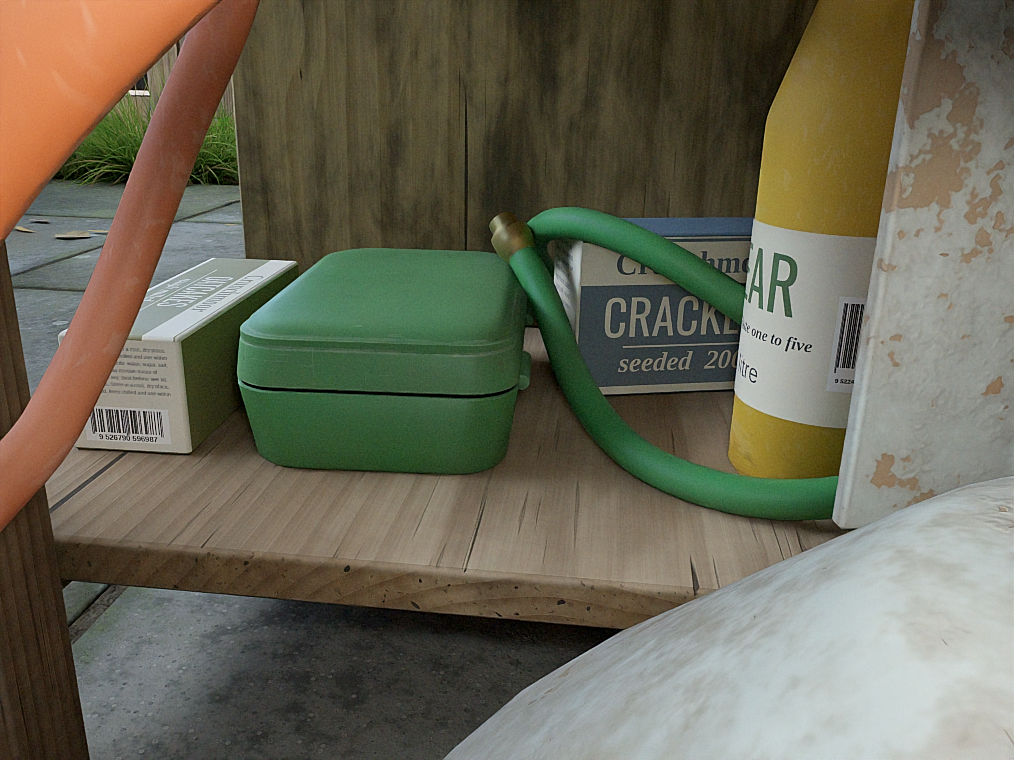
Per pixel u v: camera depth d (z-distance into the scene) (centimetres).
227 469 43.1
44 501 35.4
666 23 60.2
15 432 22.0
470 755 12.8
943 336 14.0
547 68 62.0
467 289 47.9
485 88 63.0
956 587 8.3
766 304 39.8
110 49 6.4
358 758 41.4
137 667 47.3
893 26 35.0
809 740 7.5
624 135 62.9
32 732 35.5
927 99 12.7
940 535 9.4
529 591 34.6
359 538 37.0
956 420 14.6
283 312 42.5
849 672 7.8
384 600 35.6
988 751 6.4
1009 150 13.2
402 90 63.7
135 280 24.5
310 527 37.8
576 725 10.8
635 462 41.9
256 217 68.0
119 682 46.2
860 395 14.3
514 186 65.0
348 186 66.4
